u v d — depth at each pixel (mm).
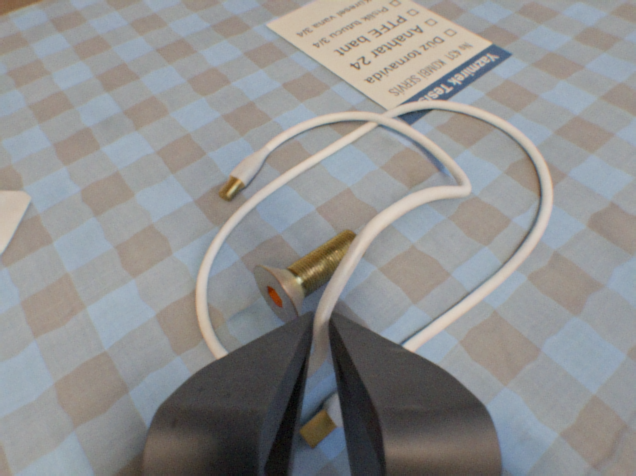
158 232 208
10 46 300
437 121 246
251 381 81
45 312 186
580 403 159
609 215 206
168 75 277
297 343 106
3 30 312
